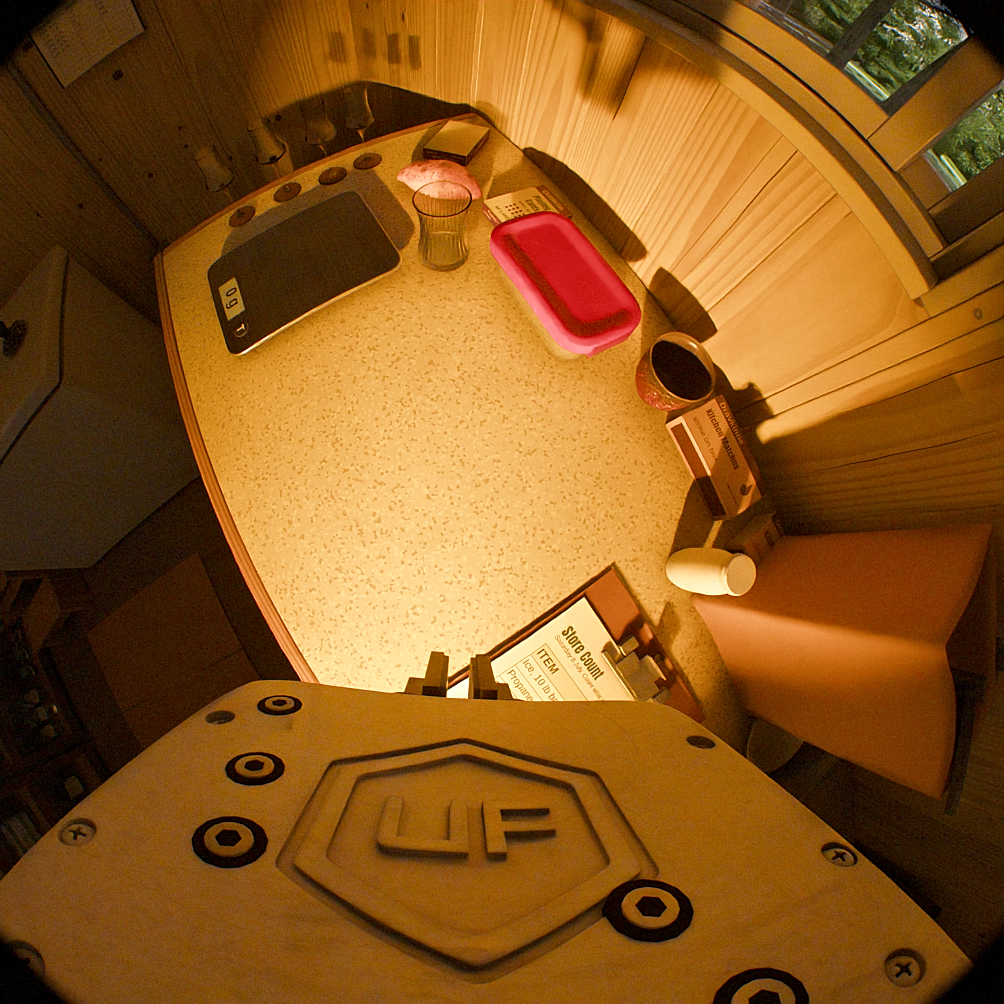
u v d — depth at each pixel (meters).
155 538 1.140
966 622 0.146
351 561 0.351
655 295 0.412
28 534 0.602
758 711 0.342
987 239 0.069
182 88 0.352
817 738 0.248
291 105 0.610
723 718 0.373
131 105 0.289
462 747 0.052
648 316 0.410
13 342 0.334
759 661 0.322
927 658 0.119
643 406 0.396
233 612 1.155
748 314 0.308
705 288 0.338
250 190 0.815
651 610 0.376
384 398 0.369
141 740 1.019
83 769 0.836
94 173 0.367
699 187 0.259
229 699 0.054
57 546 0.767
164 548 1.142
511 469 0.375
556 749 0.053
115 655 1.051
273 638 1.164
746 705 0.362
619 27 0.168
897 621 0.149
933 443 0.180
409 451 0.367
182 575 1.135
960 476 0.162
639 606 0.375
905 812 0.248
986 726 0.135
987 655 0.123
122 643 1.065
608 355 0.398
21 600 0.810
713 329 0.362
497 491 0.371
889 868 0.257
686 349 0.351
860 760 0.191
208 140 0.556
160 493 1.049
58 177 0.285
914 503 0.217
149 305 0.923
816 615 0.216
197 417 0.346
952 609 0.118
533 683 0.352
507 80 0.330
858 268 0.177
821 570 0.267
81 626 1.040
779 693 0.306
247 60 0.392
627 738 0.057
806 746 0.365
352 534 0.354
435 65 0.399
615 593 0.370
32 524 0.596
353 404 0.365
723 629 0.356
